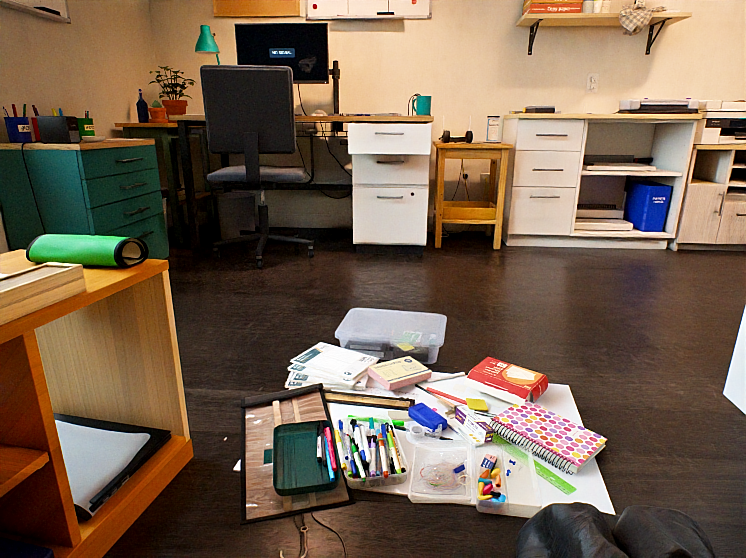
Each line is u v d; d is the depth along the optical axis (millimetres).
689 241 2808
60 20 2271
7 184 1968
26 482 742
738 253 2800
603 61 2973
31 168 1939
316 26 2740
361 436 1126
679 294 2114
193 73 3183
